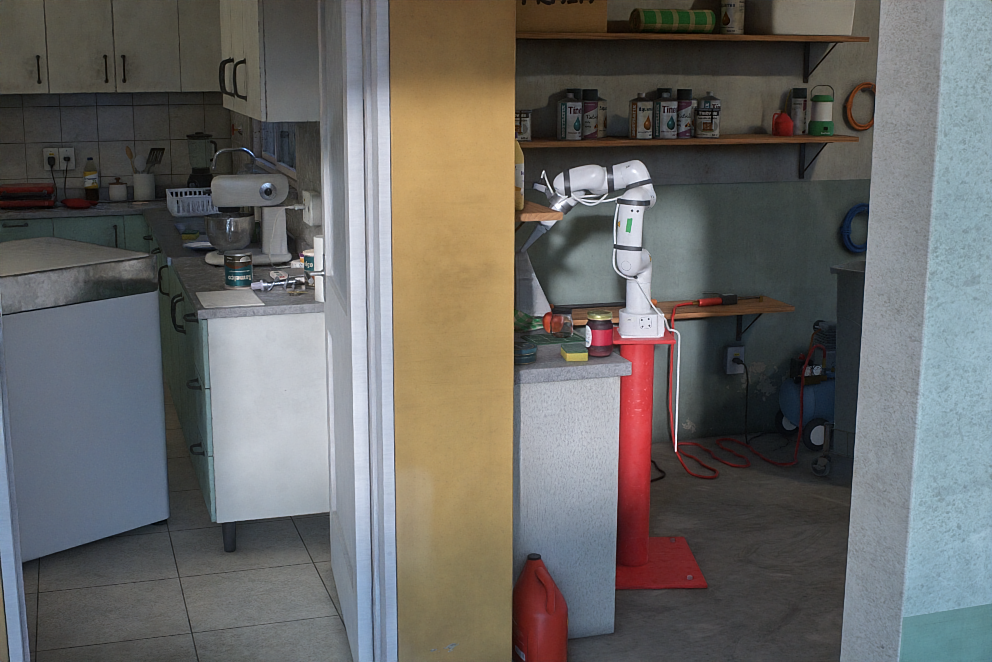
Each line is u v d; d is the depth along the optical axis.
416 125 3.218
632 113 5.372
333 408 4.265
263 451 4.559
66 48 7.070
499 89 3.265
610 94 5.539
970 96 1.704
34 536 4.450
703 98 5.589
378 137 3.195
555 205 4.338
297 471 4.612
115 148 7.541
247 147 7.058
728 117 5.729
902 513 1.826
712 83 5.673
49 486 4.468
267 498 4.597
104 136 7.509
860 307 5.210
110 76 7.169
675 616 4.114
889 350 1.833
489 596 3.536
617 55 5.514
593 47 5.474
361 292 3.405
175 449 5.797
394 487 3.389
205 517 4.961
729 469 5.557
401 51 3.171
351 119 3.310
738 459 5.693
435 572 3.472
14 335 4.292
